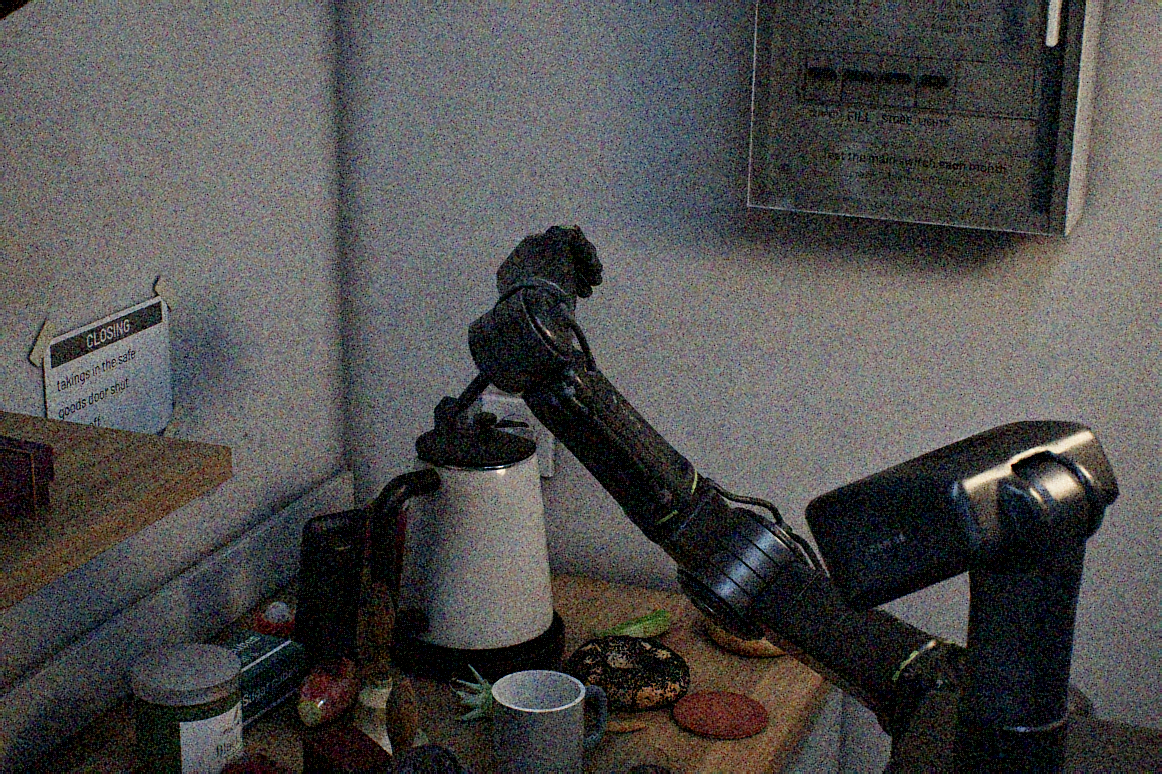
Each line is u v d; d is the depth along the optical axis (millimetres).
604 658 1861
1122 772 1192
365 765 1609
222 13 1869
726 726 1784
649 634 1958
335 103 2100
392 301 2144
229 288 1945
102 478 1331
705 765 1725
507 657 1882
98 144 1710
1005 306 1888
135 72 1748
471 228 2083
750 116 1933
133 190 1768
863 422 1975
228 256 1935
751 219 1961
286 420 2087
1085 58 1704
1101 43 1788
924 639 1442
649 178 1991
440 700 1838
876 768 2075
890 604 2018
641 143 1984
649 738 1772
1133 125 1797
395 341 2157
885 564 1072
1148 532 1895
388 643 1708
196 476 1360
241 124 1927
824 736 2057
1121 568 1915
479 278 2096
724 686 1877
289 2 1984
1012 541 1059
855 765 2084
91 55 1684
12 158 1602
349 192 2128
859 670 1457
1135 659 1934
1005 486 1067
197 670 1640
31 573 1195
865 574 1081
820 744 2061
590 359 1514
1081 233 1841
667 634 1990
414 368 2157
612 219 2019
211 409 1941
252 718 1777
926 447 1957
